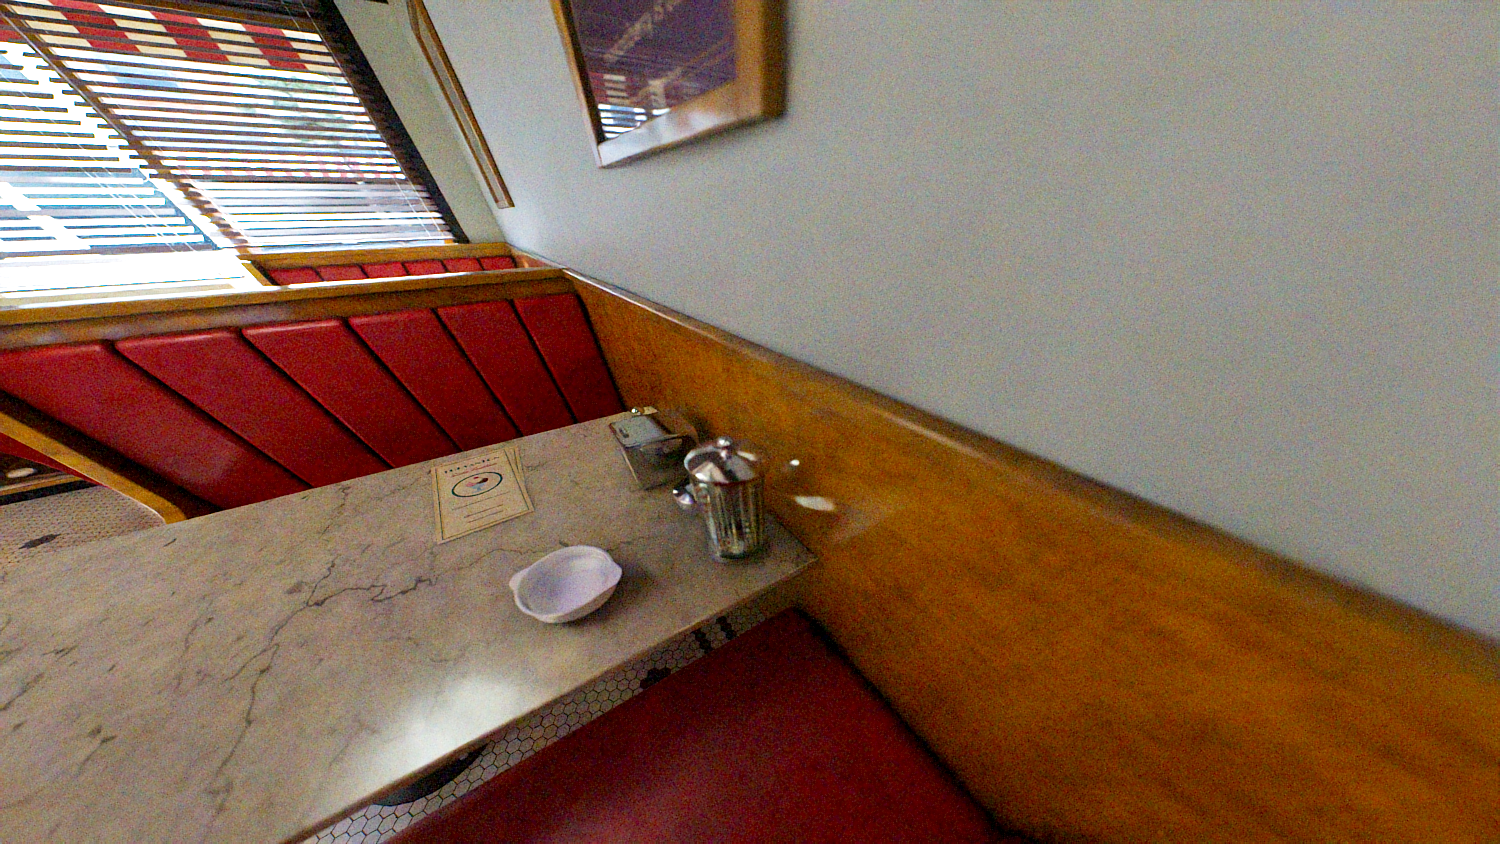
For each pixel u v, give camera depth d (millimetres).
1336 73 107
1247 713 188
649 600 492
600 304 931
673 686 614
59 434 746
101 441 789
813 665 639
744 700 595
